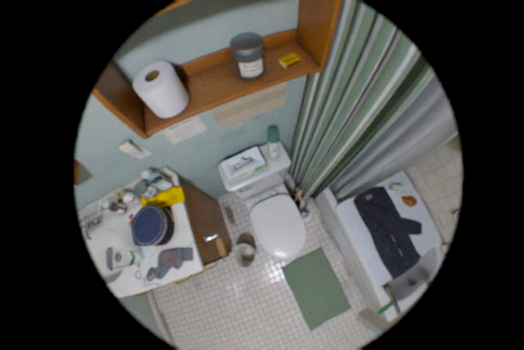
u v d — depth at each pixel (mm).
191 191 1138
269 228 1226
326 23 391
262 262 1540
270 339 1310
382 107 501
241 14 421
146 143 690
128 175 809
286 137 1179
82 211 815
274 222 1239
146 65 431
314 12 406
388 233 1177
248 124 882
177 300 1440
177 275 777
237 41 416
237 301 1432
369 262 1127
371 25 325
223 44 481
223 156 1054
